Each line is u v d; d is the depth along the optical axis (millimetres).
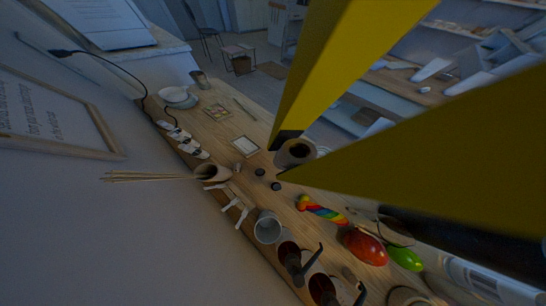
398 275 245
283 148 51
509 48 1210
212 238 181
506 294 190
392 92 759
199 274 124
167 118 421
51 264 68
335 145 1375
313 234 271
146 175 121
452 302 204
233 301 128
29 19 348
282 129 55
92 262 79
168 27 2298
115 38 550
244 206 258
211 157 354
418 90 704
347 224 262
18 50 199
